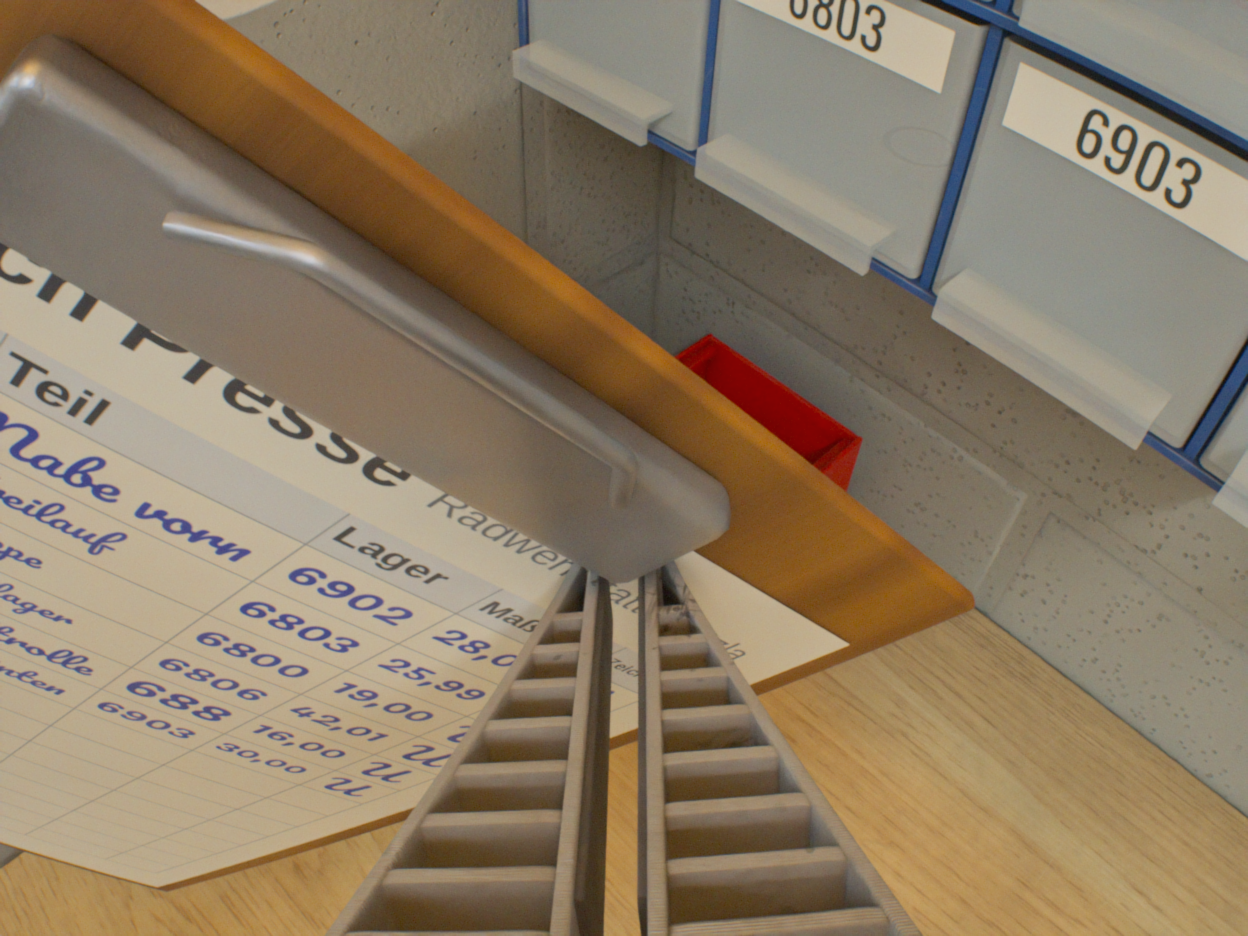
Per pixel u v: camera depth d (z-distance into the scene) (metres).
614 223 0.518
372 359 0.102
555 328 0.112
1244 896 0.403
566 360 0.116
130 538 0.143
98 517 0.138
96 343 0.110
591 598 0.140
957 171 0.230
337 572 0.152
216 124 0.088
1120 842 0.425
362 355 0.102
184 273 0.091
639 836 0.094
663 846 0.091
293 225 0.091
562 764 0.105
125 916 0.390
